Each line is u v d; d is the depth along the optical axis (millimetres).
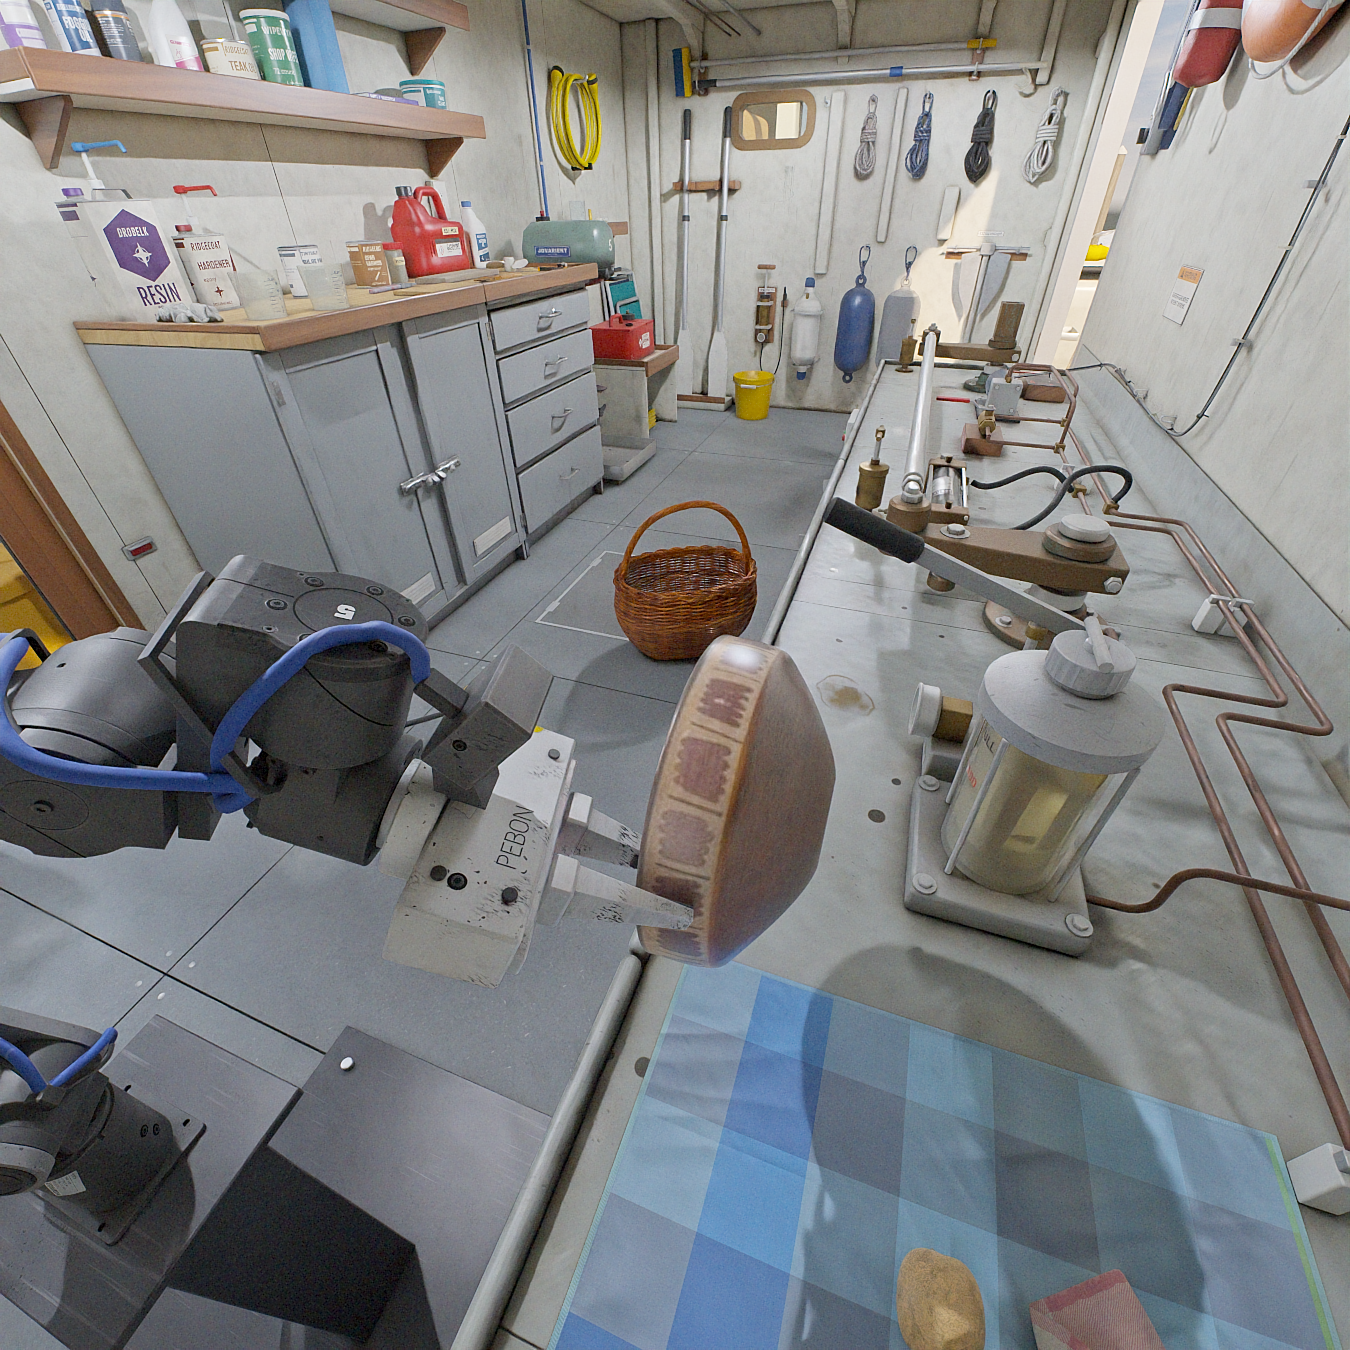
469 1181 858
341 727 218
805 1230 379
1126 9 2405
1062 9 2634
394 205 2042
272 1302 560
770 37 3050
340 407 1464
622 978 492
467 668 1848
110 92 1187
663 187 3596
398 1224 820
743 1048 464
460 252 2234
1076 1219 379
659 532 2586
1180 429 1262
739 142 3344
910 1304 328
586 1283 361
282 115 1551
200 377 1332
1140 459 1422
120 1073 503
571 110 2979
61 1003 1068
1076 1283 355
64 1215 428
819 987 501
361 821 241
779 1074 450
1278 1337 332
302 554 1568
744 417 3899
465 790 248
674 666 1840
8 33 1096
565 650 1914
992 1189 392
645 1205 390
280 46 1525
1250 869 579
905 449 1575
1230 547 984
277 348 1238
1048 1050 459
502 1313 350
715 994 497
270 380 1281
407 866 249
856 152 3158
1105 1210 382
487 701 213
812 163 3296
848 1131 420
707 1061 458
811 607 969
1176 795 654
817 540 1159
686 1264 367
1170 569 1053
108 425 1479
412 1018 1049
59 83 1113
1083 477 1309
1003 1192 391
